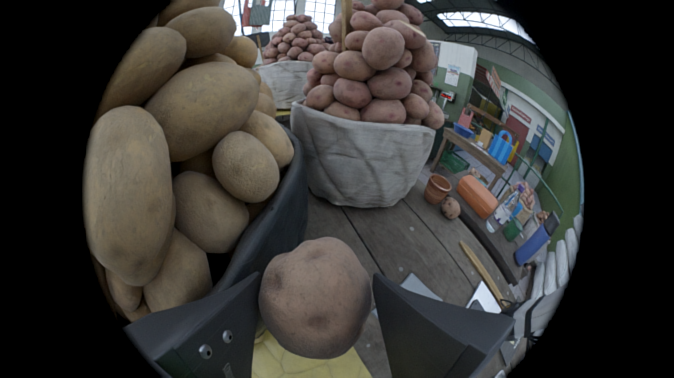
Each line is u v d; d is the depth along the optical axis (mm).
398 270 306
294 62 553
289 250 182
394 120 265
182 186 84
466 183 487
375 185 353
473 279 262
